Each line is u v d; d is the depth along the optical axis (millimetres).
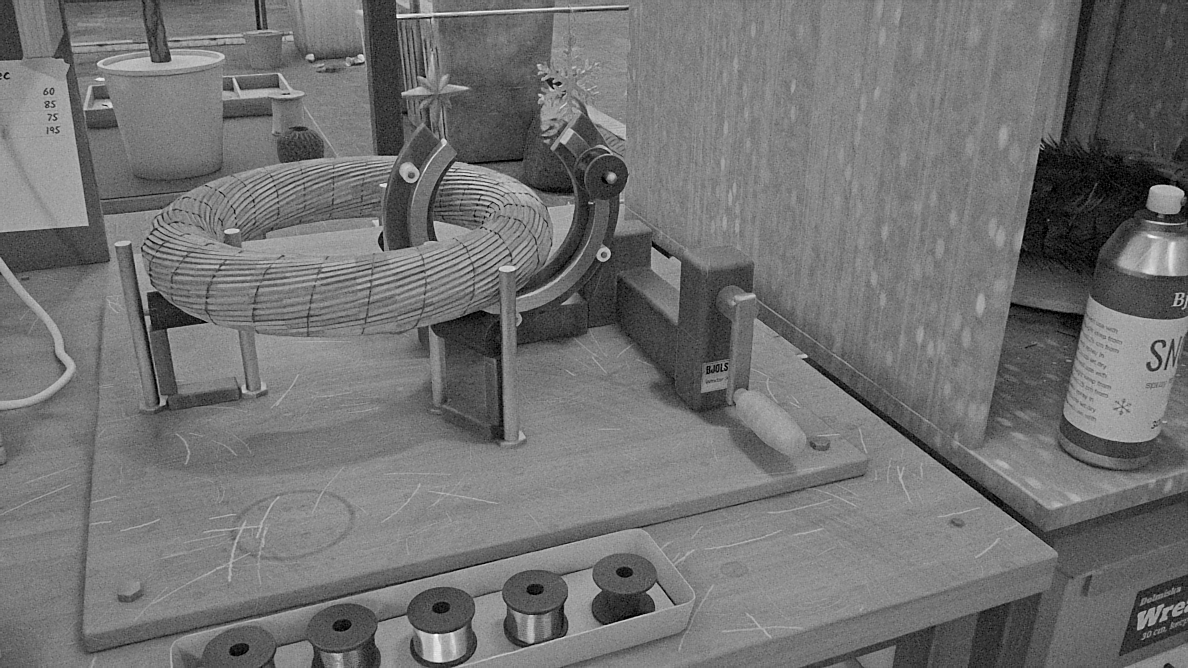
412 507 649
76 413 783
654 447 719
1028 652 850
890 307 811
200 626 563
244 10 9007
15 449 733
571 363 838
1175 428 781
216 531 622
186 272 653
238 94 1755
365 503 652
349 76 6233
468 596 547
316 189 843
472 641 548
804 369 867
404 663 537
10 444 739
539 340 876
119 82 1296
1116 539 835
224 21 8386
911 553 635
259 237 1402
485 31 4177
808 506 681
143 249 720
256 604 571
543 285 847
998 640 770
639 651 553
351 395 784
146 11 1309
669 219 1162
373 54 1413
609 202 849
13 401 763
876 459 736
